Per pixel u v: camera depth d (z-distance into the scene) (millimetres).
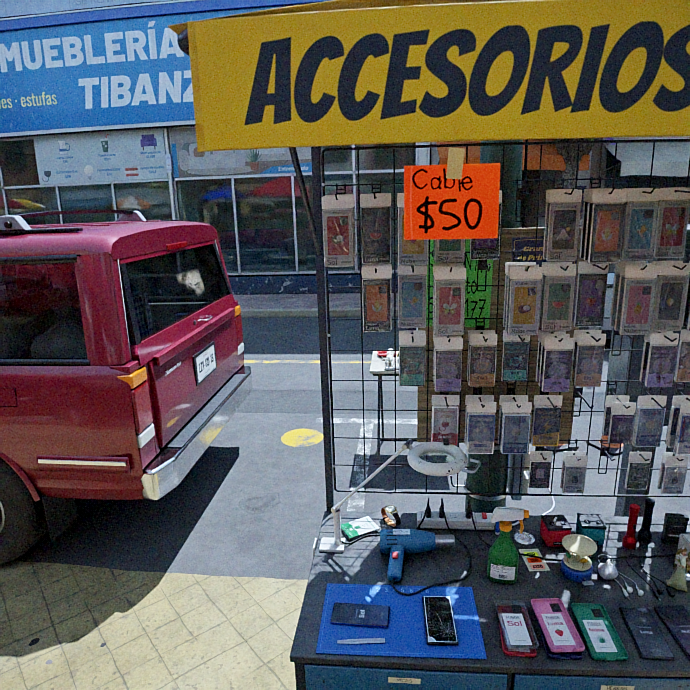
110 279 2315
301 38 578
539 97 571
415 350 1527
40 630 2279
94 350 2345
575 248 1410
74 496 2526
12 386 2368
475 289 1645
